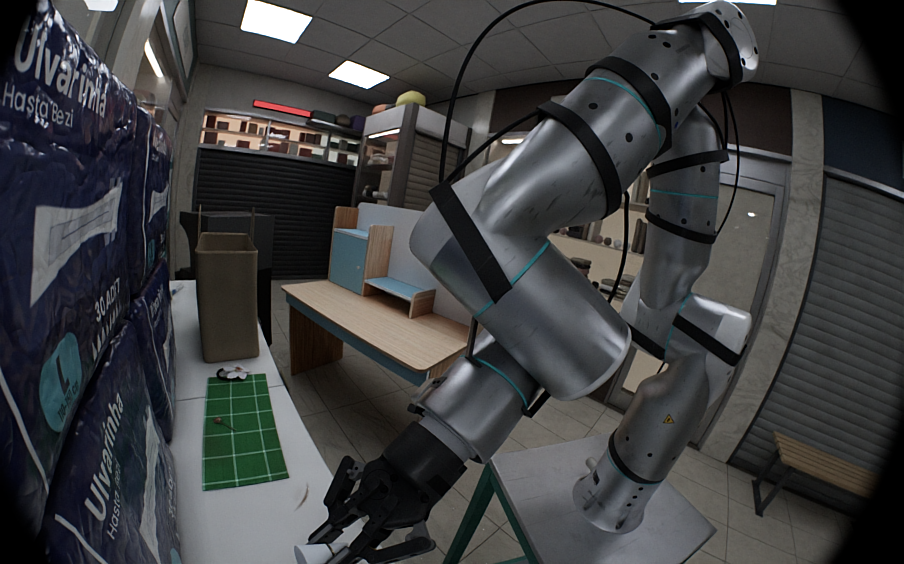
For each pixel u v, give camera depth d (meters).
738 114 1.280
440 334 1.485
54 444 0.059
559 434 1.794
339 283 1.975
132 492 0.137
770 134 1.121
